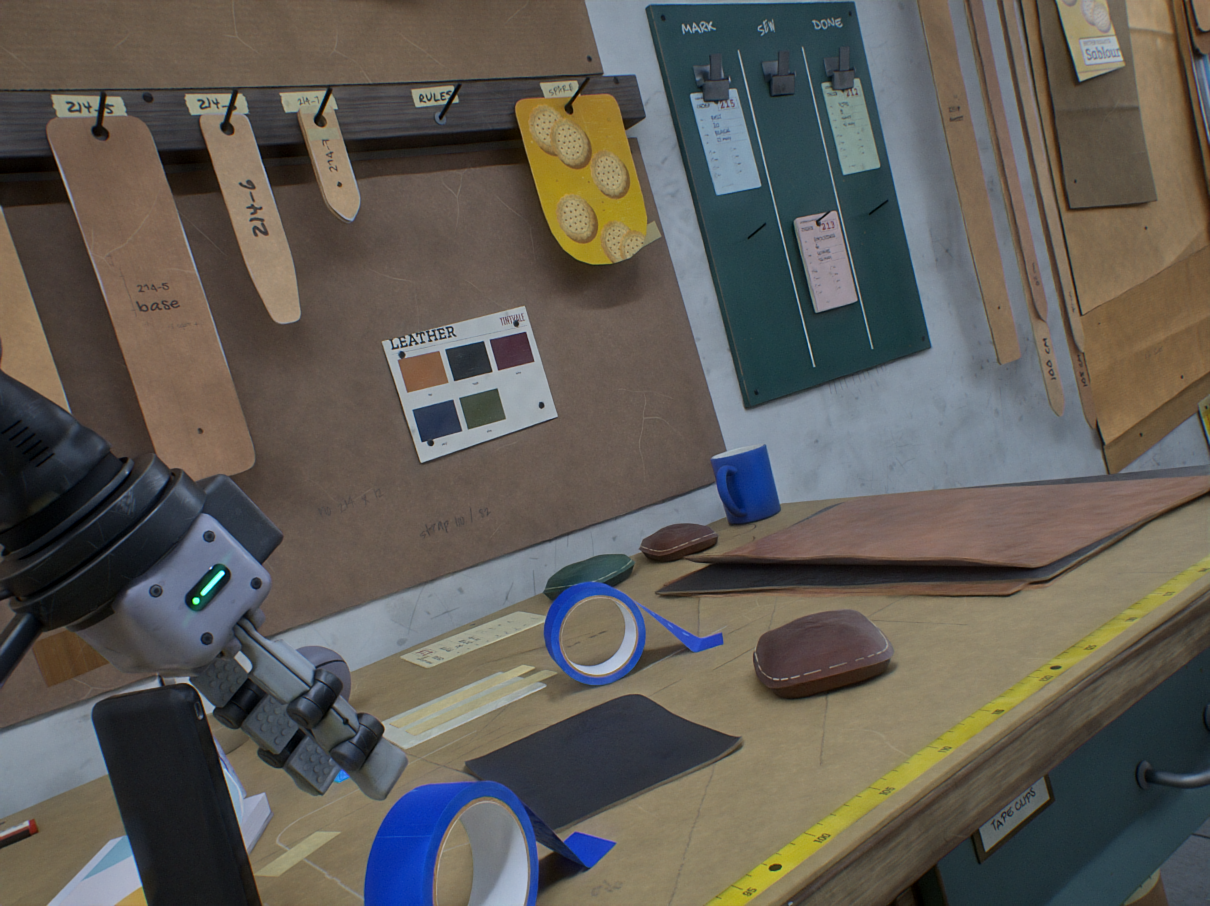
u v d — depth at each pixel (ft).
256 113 3.623
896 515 3.646
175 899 1.755
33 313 3.139
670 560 4.102
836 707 2.085
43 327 3.308
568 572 3.944
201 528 1.181
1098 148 7.149
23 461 1.084
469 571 4.120
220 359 3.436
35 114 3.233
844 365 5.490
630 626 2.740
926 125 6.150
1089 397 6.600
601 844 1.760
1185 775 2.160
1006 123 6.250
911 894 1.863
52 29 3.412
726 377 5.041
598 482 4.507
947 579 2.698
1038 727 1.824
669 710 2.341
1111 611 2.222
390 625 3.905
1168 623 2.115
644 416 4.694
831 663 2.146
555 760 2.199
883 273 5.743
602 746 2.203
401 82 4.116
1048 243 6.469
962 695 1.977
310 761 1.410
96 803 2.953
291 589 3.680
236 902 1.706
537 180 4.248
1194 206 7.934
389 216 4.032
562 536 4.396
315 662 2.975
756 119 5.248
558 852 1.721
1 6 3.340
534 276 4.404
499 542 4.190
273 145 3.653
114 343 3.419
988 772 1.731
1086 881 2.073
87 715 3.304
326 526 3.774
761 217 5.213
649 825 1.783
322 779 1.416
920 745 1.808
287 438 3.719
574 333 4.503
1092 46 7.121
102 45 3.491
